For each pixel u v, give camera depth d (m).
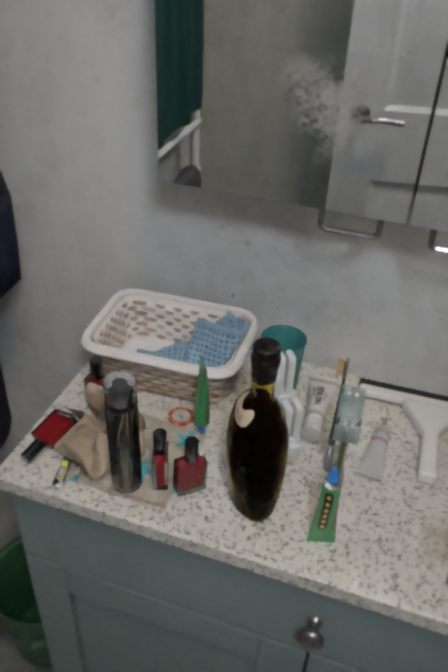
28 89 0.986
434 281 0.939
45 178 1.068
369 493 0.853
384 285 0.969
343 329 1.037
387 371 1.054
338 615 0.791
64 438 0.863
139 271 1.110
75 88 0.959
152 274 1.104
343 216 0.930
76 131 0.999
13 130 1.036
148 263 1.094
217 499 0.837
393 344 1.021
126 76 0.922
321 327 1.049
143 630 0.992
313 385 1.014
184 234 1.038
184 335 1.080
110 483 0.846
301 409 0.833
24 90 0.989
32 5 0.910
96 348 0.947
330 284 0.999
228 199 0.976
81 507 0.826
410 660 0.793
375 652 0.808
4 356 1.356
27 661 1.496
